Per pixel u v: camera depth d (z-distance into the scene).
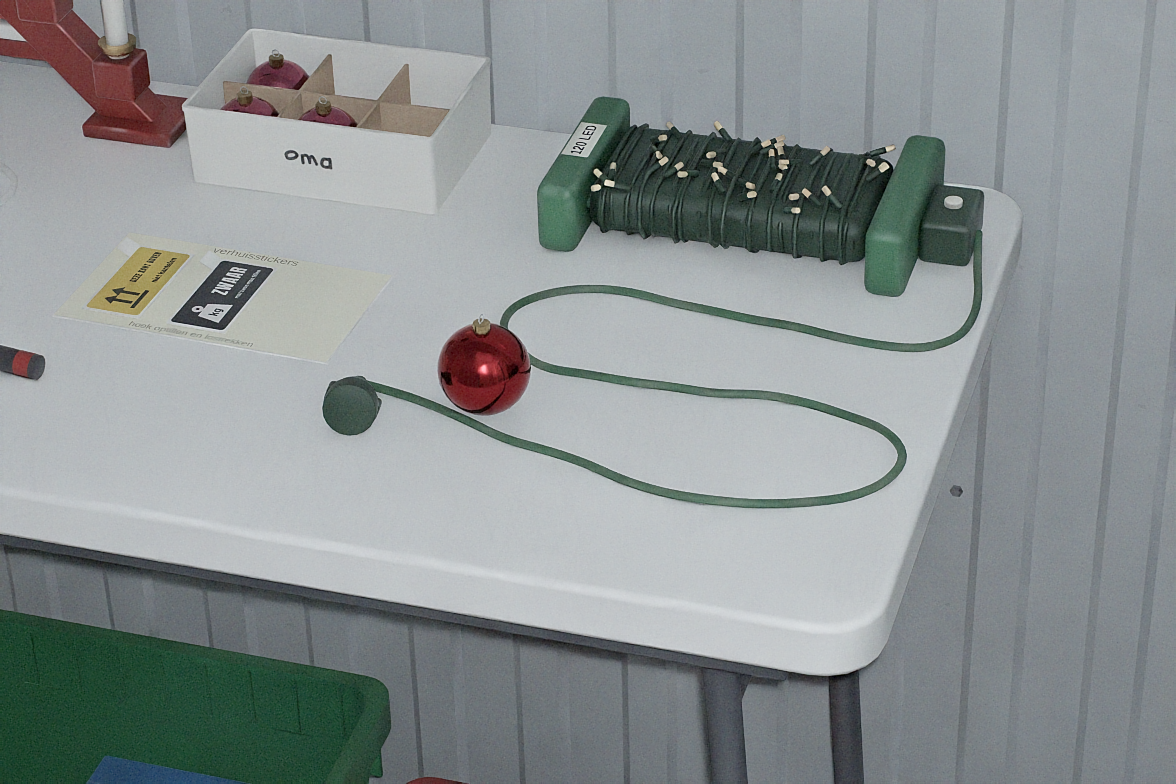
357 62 2.204
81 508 1.814
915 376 1.910
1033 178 2.113
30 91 2.281
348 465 1.839
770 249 2.019
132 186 2.149
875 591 1.717
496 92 2.211
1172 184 2.082
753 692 2.467
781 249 2.018
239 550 1.792
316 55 2.212
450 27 2.198
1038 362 2.200
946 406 1.880
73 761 2.606
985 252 2.042
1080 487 2.257
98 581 2.637
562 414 1.882
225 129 2.114
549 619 1.747
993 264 2.028
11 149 2.202
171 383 1.923
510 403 1.862
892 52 2.091
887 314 1.976
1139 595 2.290
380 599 1.781
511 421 1.876
